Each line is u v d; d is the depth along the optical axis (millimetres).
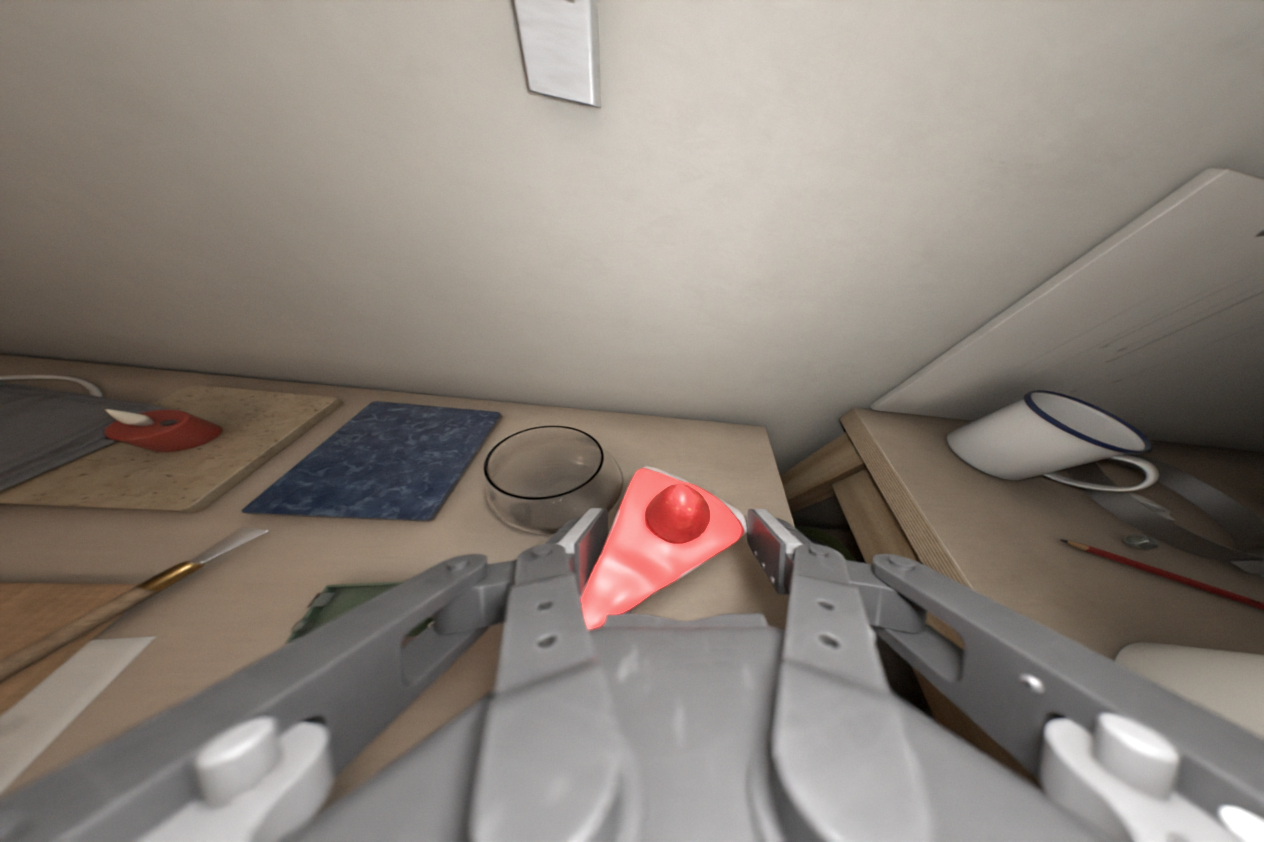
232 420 237
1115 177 142
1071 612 186
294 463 228
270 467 223
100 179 148
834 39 107
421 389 307
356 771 132
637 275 191
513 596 52
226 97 122
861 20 104
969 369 254
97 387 248
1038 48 109
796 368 270
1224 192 139
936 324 223
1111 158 136
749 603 209
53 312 223
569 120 127
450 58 112
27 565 163
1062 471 294
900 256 177
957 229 164
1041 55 110
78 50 112
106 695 136
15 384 232
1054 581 201
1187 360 241
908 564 69
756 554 108
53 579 161
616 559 97
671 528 86
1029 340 224
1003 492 257
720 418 353
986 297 202
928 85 117
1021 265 181
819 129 129
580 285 197
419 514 208
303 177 146
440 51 111
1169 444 373
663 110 124
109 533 179
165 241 175
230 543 185
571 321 225
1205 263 170
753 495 277
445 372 282
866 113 124
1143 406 302
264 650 155
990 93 119
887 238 168
